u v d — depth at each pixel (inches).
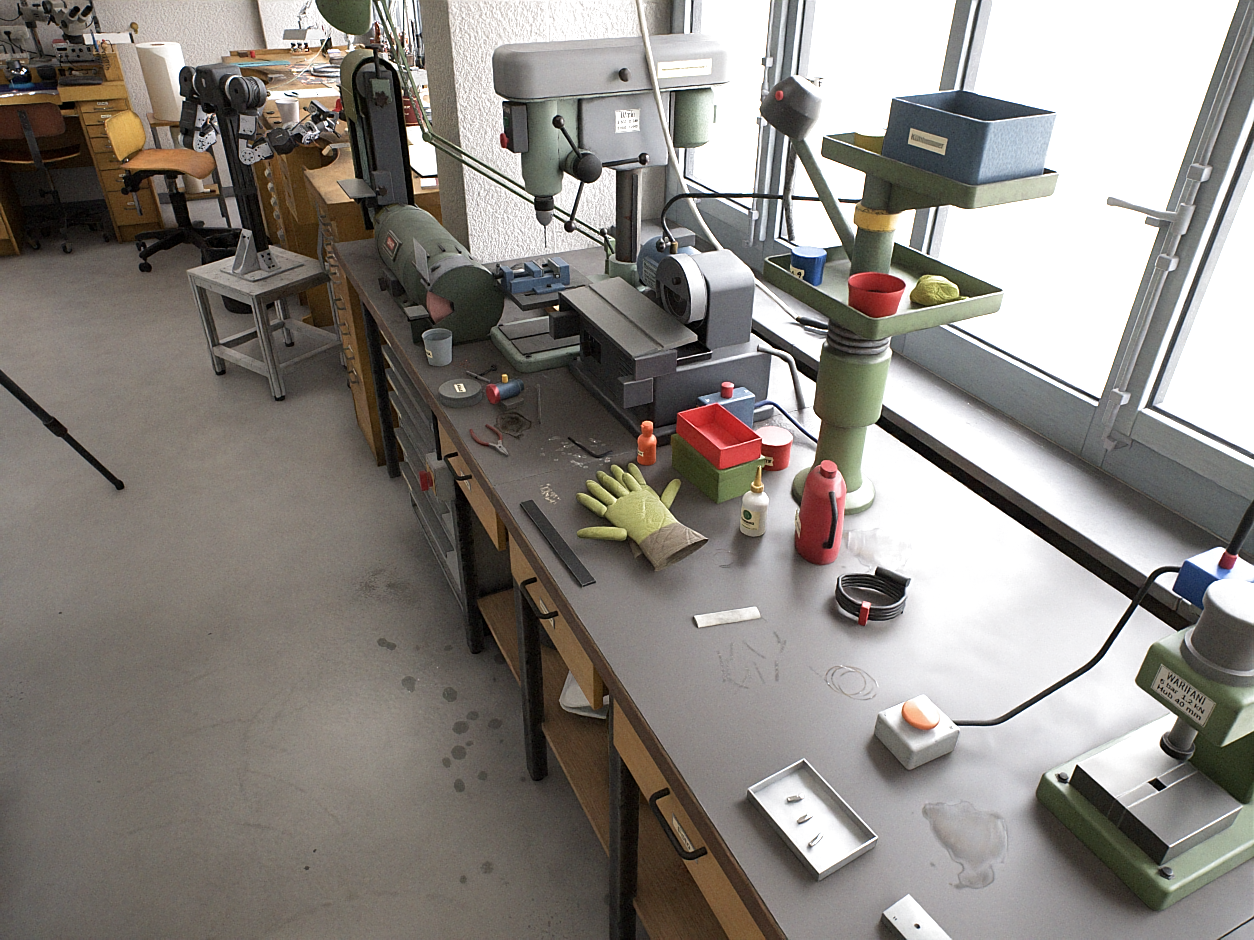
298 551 114.60
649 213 116.54
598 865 78.04
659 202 116.39
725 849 41.32
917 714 45.06
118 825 81.20
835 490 56.03
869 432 73.15
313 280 145.75
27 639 101.01
